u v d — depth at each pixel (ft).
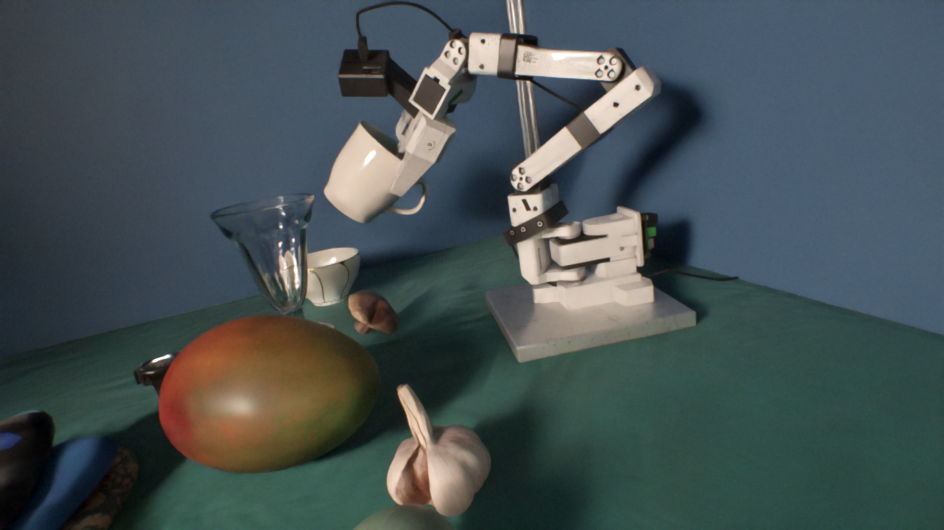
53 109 2.157
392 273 2.561
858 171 1.366
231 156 2.416
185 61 2.283
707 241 1.907
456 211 2.843
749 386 1.200
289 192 2.532
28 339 2.280
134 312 2.402
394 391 1.435
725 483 0.931
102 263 2.321
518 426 1.191
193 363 1.073
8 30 2.060
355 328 1.933
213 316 2.345
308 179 2.551
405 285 2.342
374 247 2.726
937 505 0.819
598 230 1.633
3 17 2.048
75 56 2.148
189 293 2.466
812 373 1.210
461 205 2.847
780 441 1.011
